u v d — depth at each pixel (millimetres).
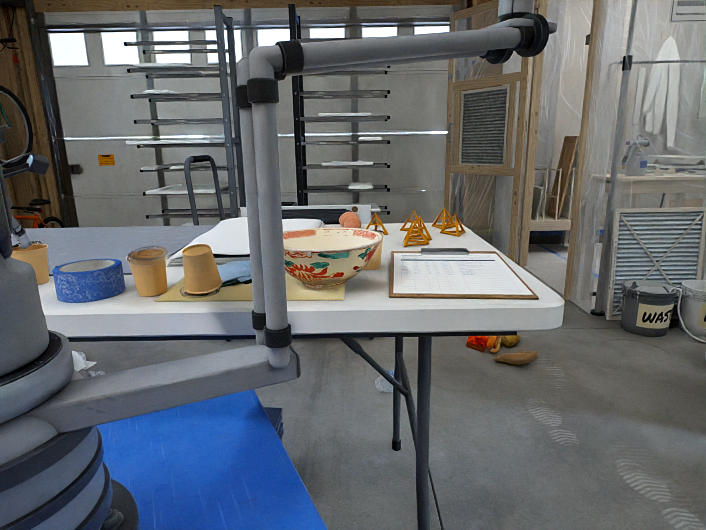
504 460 1474
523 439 1577
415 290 753
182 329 706
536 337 2397
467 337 2411
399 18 4045
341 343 2364
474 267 886
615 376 1987
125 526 417
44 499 334
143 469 559
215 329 706
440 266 897
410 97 4209
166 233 1301
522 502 1301
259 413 672
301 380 1998
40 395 334
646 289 2529
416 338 2410
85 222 4499
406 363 2137
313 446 1559
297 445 1565
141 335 709
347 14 4042
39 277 836
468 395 1857
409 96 4206
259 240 407
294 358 410
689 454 1487
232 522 478
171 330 706
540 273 3556
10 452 312
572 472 1416
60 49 4113
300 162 2970
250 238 409
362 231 856
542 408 1758
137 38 4088
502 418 1699
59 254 1063
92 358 2243
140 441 612
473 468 1440
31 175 4433
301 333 709
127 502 445
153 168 2801
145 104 4227
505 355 2106
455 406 1781
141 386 361
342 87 4188
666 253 2548
